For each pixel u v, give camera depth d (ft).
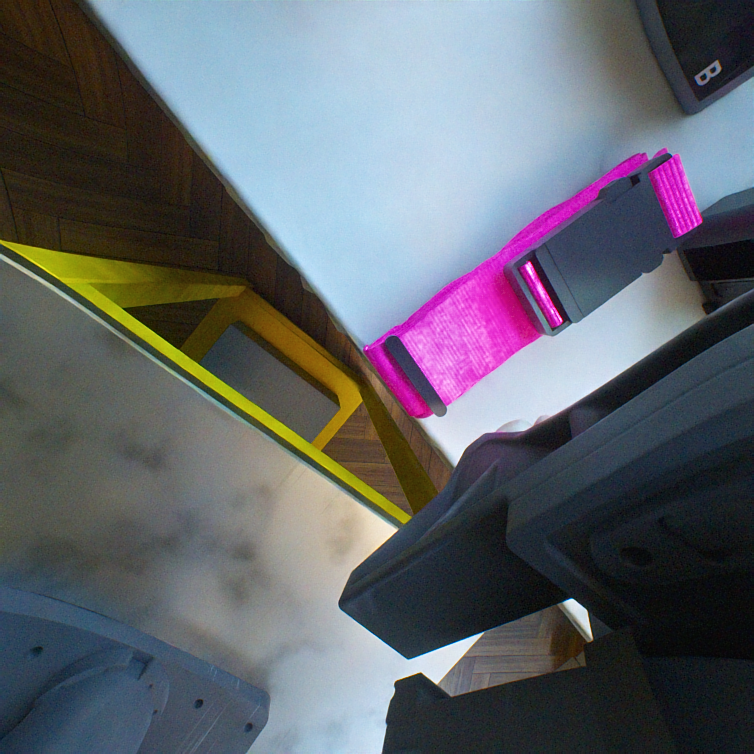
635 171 0.673
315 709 0.966
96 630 0.802
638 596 0.167
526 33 0.696
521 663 4.619
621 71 0.735
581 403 0.221
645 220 0.666
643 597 0.166
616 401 0.202
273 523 0.845
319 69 0.656
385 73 0.672
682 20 0.696
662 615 0.167
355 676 0.965
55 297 0.691
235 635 0.888
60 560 0.790
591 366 0.854
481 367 0.737
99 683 0.773
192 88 0.634
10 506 0.754
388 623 0.269
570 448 0.168
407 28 0.664
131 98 2.885
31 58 2.806
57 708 0.753
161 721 0.862
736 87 0.722
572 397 0.862
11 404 0.717
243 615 0.881
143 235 3.071
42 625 0.778
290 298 3.345
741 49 0.691
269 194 0.684
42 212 2.946
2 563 0.775
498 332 0.727
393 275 0.746
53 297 0.690
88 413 0.739
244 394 2.635
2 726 0.805
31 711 0.800
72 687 0.775
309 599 0.898
